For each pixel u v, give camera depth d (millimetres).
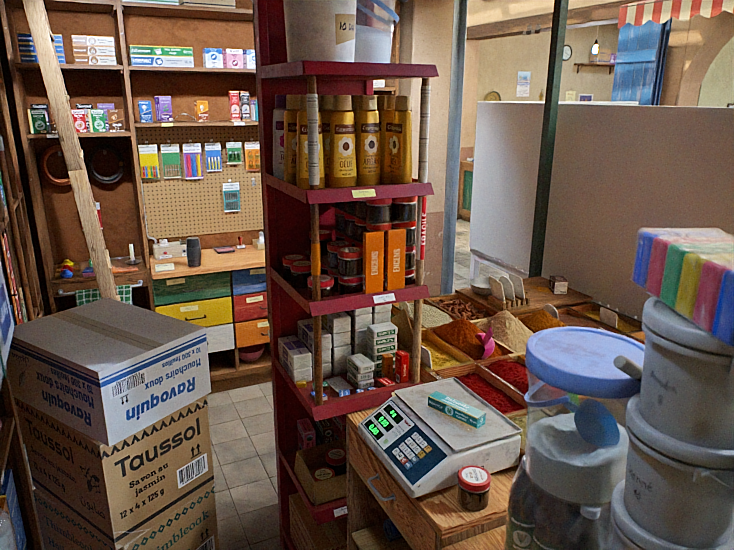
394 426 1621
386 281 1789
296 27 1532
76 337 1597
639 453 907
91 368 1418
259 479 2847
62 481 1668
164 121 3301
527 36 8626
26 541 1897
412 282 1873
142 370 1508
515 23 7037
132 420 1508
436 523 1364
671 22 5111
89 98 3203
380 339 2010
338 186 1700
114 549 1568
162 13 3137
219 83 3471
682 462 843
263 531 2508
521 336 2255
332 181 1699
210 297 3429
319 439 2247
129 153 3350
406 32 3460
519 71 8727
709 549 879
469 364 2040
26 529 1951
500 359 2098
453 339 2207
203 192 3599
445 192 3801
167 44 3295
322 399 1800
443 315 2505
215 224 3685
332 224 2100
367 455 1707
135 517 1598
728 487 825
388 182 1825
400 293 1798
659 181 2402
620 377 993
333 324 2000
